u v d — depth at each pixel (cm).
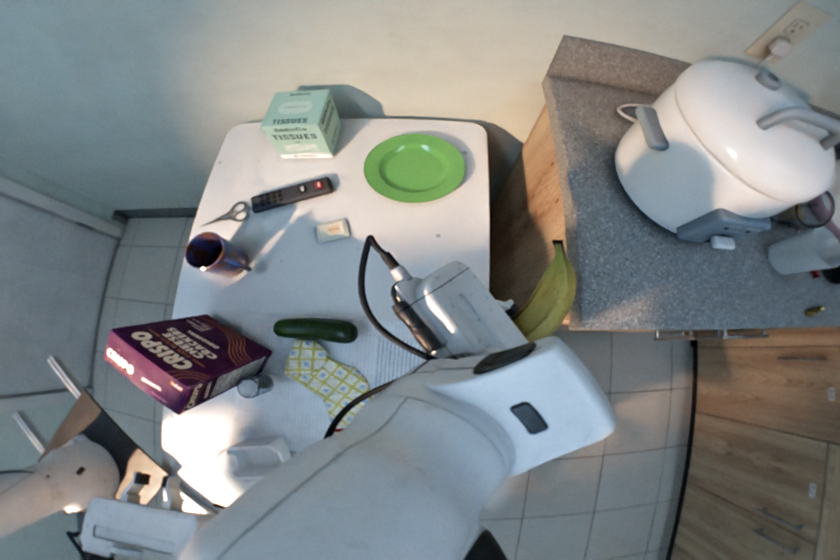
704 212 34.6
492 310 25.4
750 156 24.5
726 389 96.8
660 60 43.0
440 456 11.8
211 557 6.4
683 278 42.4
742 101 24.7
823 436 56.0
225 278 59.2
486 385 14.2
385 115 71.4
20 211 84.1
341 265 59.9
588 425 12.9
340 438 12.5
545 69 52.4
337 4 39.7
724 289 41.9
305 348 53.8
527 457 14.0
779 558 53.1
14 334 83.7
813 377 63.8
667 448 115.1
